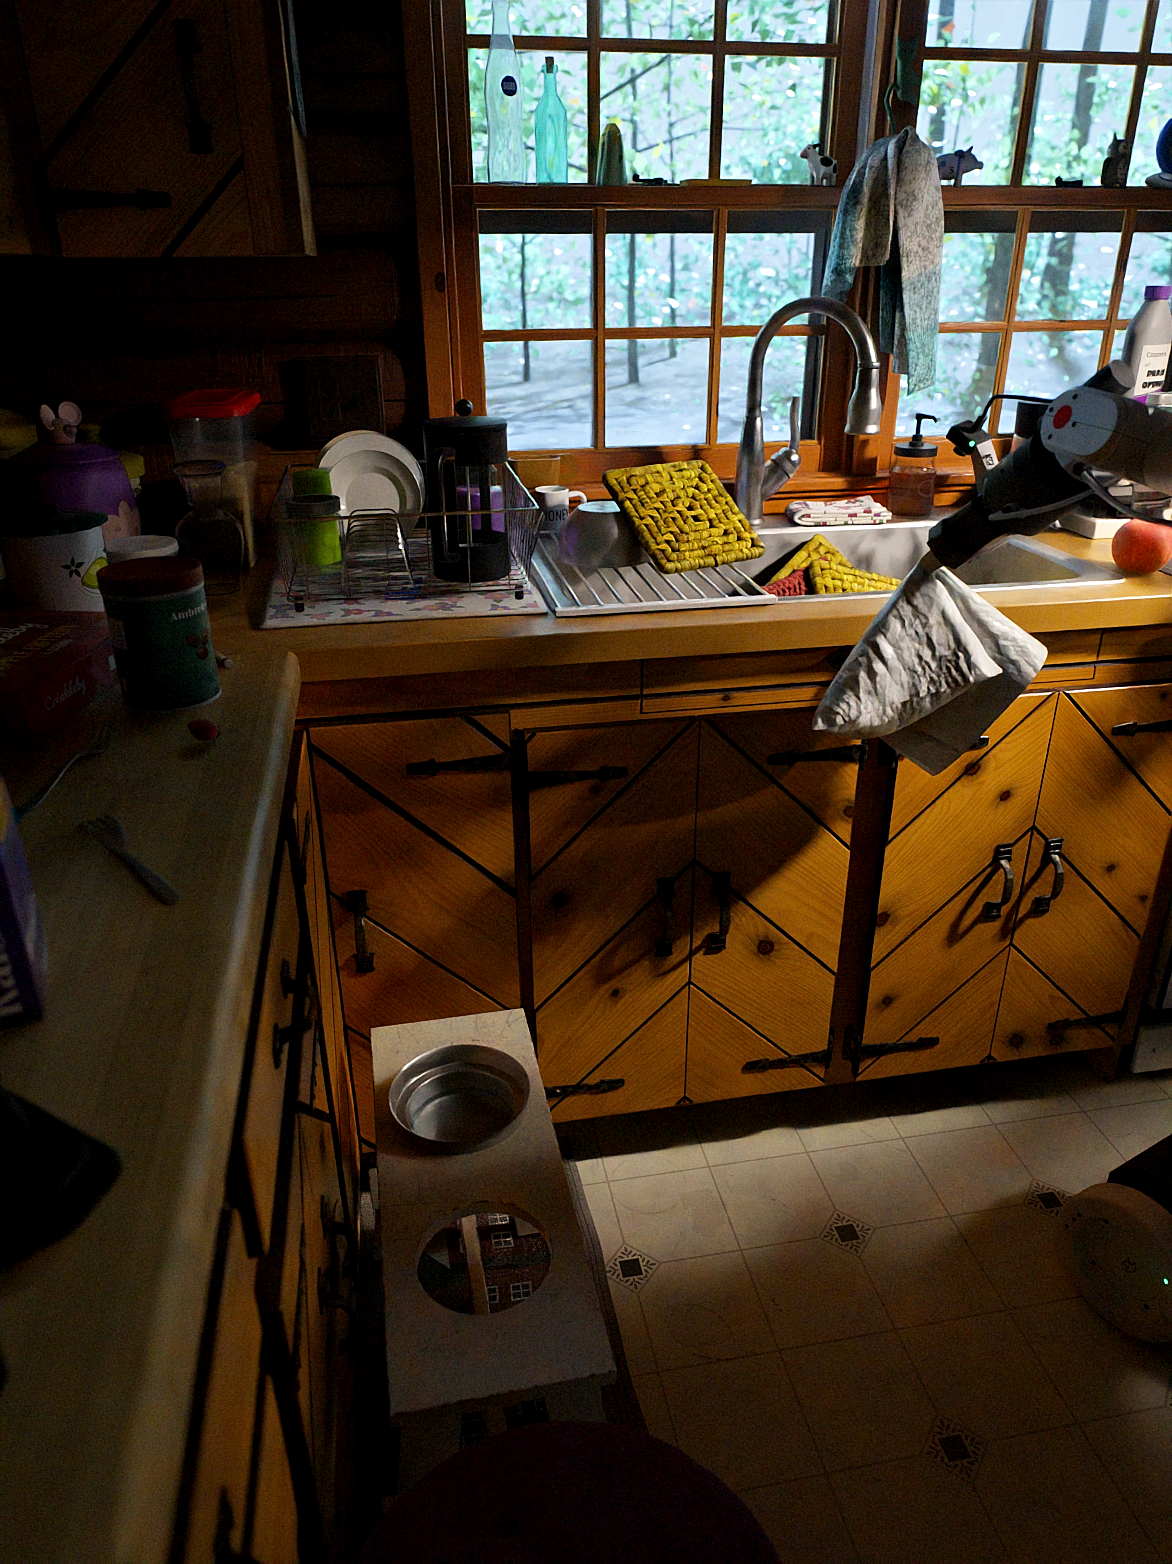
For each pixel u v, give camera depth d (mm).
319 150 1625
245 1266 662
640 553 1600
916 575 1301
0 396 1682
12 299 1632
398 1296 1071
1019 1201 1686
